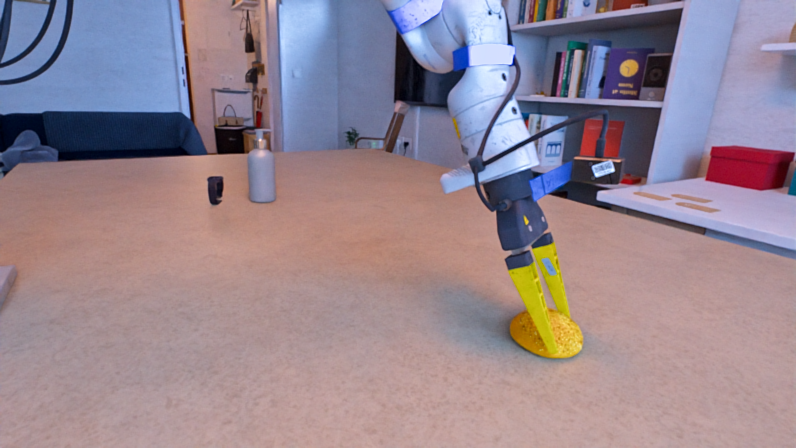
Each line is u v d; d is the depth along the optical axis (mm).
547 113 2152
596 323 522
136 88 3523
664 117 1414
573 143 2043
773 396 403
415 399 381
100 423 341
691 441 346
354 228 841
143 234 762
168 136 3455
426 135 3134
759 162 1301
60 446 318
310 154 1742
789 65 1369
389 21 3387
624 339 489
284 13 3941
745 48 1461
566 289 611
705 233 1020
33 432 330
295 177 1290
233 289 572
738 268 714
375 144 3483
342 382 399
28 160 2584
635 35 1738
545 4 1845
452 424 354
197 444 325
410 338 475
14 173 1197
